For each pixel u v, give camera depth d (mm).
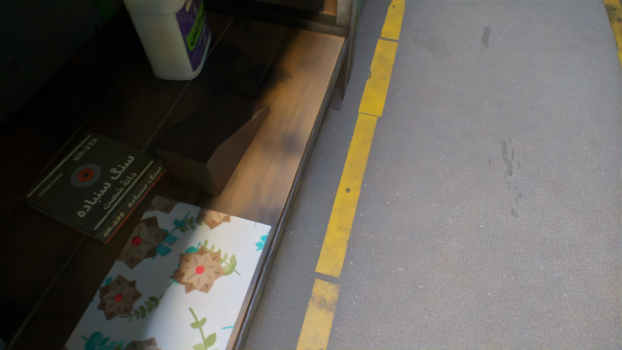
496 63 1213
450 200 913
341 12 919
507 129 1050
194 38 776
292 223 869
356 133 1029
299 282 790
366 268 811
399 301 772
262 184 669
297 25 977
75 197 605
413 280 798
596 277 810
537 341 733
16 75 761
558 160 991
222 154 610
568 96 1132
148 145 714
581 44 1280
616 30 1330
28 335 519
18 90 773
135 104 774
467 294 783
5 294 550
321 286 786
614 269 821
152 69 806
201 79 821
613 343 734
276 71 842
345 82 1048
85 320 530
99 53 864
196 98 788
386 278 799
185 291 556
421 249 839
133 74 826
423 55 1229
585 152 1008
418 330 740
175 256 587
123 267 575
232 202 646
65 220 582
